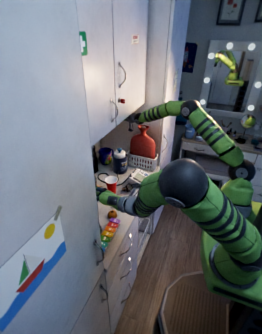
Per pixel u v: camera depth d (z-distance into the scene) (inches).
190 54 93.60
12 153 14.71
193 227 91.08
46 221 19.75
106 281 40.52
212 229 19.37
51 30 15.66
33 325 21.26
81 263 28.62
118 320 57.61
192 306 55.63
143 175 59.34
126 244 48.73
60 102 18.17
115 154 59.89
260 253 23.54
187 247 82.66
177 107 43.98
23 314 19.44
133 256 58.49
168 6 45.09
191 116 42.10
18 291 18.10
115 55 36.97
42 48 15.23
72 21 17.50
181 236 87.01
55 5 15.52
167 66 51.11
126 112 46.98
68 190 22.08
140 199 24.18
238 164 39.24
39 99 15.95
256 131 99.55
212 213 17.99
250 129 100.07
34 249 18.91
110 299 45.78
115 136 66.61
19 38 13.41
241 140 93.33
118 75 39.62
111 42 34.81
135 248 58.76
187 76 98.52
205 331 51.11
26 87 14.66
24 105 14.81
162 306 55.62
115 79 38.83
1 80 12.88
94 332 40.14
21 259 17.63
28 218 17.47
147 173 60.53
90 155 24.84
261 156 86.90
